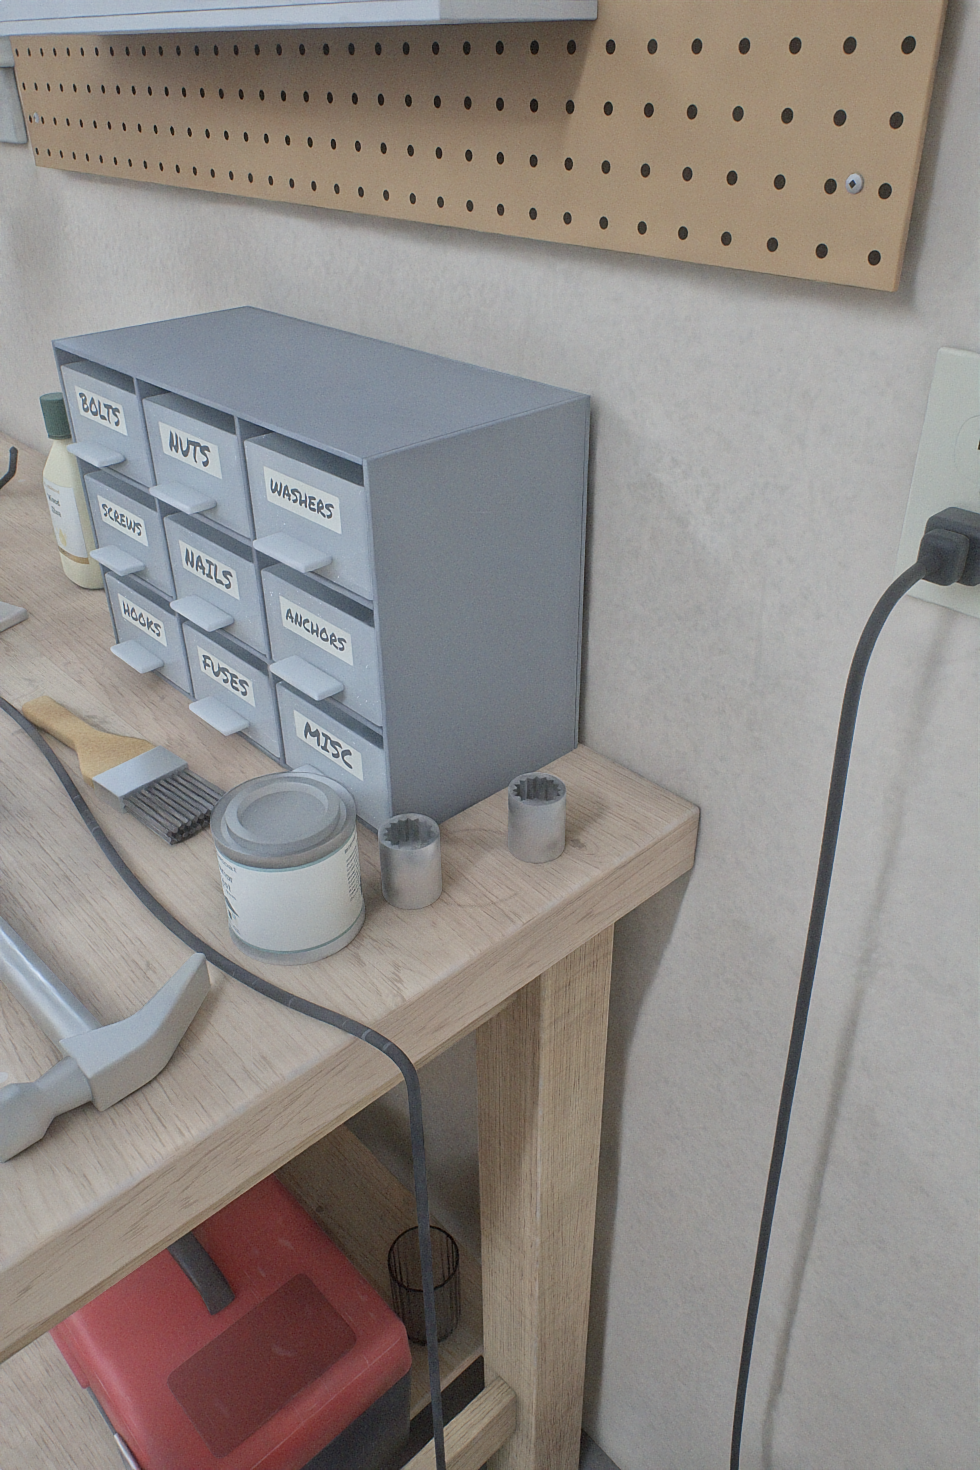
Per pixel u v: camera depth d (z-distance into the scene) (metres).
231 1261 0.920
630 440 0.627
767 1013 0.722
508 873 0.639
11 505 1.162
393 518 0.558
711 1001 0.761
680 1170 0.868
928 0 0.408
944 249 0.461
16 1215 0.457
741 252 0.504
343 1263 0.918
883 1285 0.737
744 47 0.467
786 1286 0.820
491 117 0.584
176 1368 0.844
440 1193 1.252
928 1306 0.711
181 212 0.891
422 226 0.689
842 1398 0.819
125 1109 0.501
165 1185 0.485
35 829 0.681
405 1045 0.570
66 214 1.043
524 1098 0.789
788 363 0.535
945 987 0.605
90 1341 0.865
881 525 0.530
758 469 0.570
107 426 0.741
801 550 0.569
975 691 0.525
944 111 0.441
